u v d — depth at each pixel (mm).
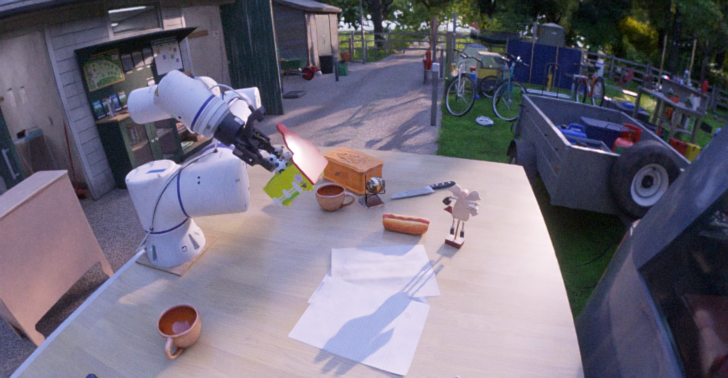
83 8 2730
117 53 3271
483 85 5955
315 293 852
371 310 784
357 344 706
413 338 701
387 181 1342
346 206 1203
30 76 3161
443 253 934
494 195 1183
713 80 8057
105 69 3181
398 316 758
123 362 693
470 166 1412
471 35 11378
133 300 874
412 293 816
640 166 1336
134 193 864
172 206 886
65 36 2648
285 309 815
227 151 956
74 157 3631
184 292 892
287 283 894
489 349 646
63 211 1805
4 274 1406
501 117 4704
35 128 3699
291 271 933
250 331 763
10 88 3477
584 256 1952
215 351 718
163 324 733
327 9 9639
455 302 774
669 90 3351
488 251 918
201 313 821
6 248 1418
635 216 1480
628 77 8549
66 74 2797
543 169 2117
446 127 4401
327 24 10262
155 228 923
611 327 562
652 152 1262
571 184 1722
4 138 1764
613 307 579
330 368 662
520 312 714
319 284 880
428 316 749
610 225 2175
